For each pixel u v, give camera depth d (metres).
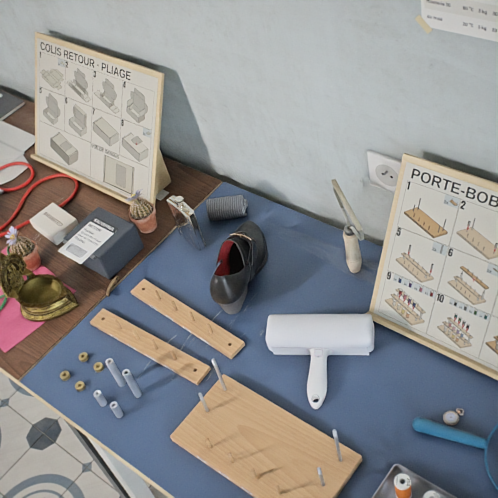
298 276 1.507
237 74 1.476
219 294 1.410
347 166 1.453
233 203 1.634
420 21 1.106
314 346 1.342
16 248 1.606
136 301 1.543
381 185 1.413
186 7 1.434
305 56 1.316
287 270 1.524
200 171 1.838
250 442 1.257
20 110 2.117
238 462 1.236
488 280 1.233
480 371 1.272
